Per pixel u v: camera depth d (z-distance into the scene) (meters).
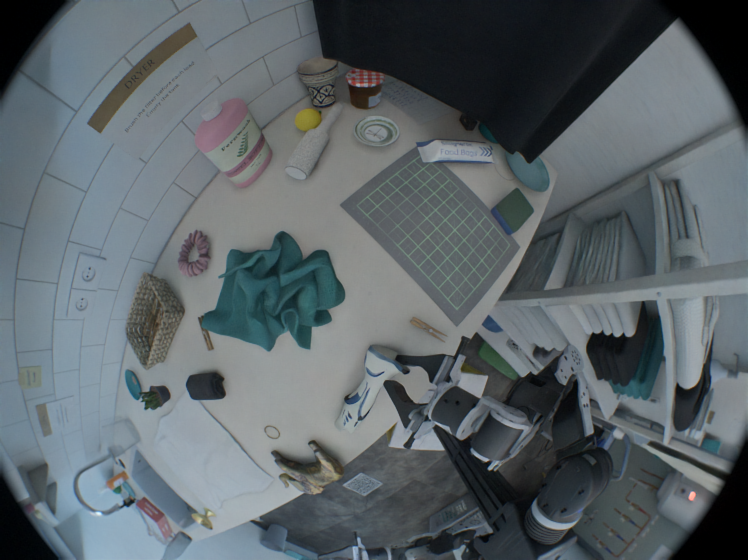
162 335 0.341
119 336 0.356
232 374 0.397
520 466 1.190
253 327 0.354
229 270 0.361
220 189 0.430
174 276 0.413
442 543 0.240
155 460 0.354
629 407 0.586
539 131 0.204
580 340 0.444
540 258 0.619
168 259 0.416
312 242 0.420
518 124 0.206
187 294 0.410
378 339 0.406
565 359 0.254
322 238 0.420
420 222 0.421
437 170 0.431
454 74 0.206
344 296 0.405
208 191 0.430
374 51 0.233
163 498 0.383
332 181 0.430
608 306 0.292
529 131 0.204
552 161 0.439
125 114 0.114
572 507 0.078
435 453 1.225
